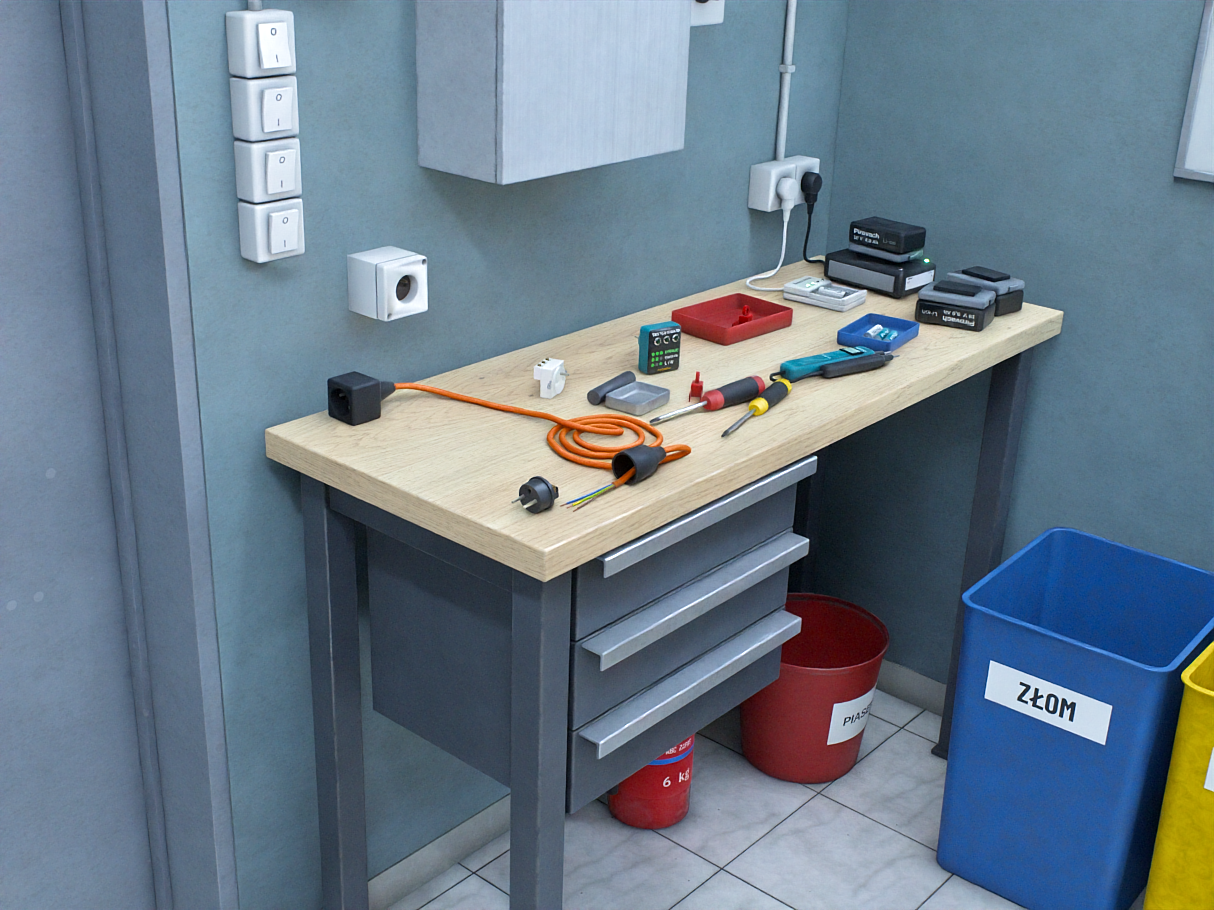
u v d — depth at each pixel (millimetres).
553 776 1779
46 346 1818
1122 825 2271
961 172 2614
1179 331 2433
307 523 1936
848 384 2124
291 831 2166
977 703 2369
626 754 1894
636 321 2370
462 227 2084
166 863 2171
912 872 2512
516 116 1875
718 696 2034
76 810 2055
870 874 2503
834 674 2608
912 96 2637
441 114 1929
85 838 2081
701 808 2659
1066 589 2622
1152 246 2424
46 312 1806
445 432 1899
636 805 2574
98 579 1974
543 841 1803
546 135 1927
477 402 1991
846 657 2859
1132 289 2466
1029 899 2421
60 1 1703
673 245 2473
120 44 1667
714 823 2619
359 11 1840
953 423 2767
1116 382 2530
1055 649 2247
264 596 1995
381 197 1954
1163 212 2396
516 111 1872
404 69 1922
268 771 2095
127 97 1687
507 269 2179
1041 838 2369
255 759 2069
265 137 1741
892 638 3001
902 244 2520
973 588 2368
